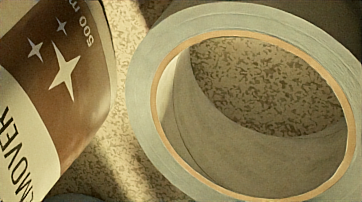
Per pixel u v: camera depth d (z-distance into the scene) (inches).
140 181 15.36
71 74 12.15
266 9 10.14
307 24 10.00
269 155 12.86
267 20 10.22
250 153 12.93
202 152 12.56
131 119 12.16
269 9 10.12
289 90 12.76
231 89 13.25
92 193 16.14
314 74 12.41
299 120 12.99
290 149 12.87
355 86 10.19
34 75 11.26
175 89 12.59
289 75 12.61
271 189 12.01
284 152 12.84
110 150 15.26
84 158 15.69
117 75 13.97
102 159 15.49
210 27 10.65
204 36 10.77
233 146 13.01
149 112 11.94
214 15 10.53
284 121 13.13
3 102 10.57
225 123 13.42
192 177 12.27
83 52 12.52
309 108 12.78
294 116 12.99
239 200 12.11
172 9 11.17
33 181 11.29
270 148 13.04
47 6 11.98
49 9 11.97
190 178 12.30
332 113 12.65
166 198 15.29
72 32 12.27
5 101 10.61
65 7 12.30
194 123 12.87
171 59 11.22
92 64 12.81
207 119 13.20
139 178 15.32
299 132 13.12
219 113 13.53
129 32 13.53
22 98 10.95
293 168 12.31
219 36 10.66
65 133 12.08
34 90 11.22
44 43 11.60
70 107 12.16
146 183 15.31
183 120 12.66
